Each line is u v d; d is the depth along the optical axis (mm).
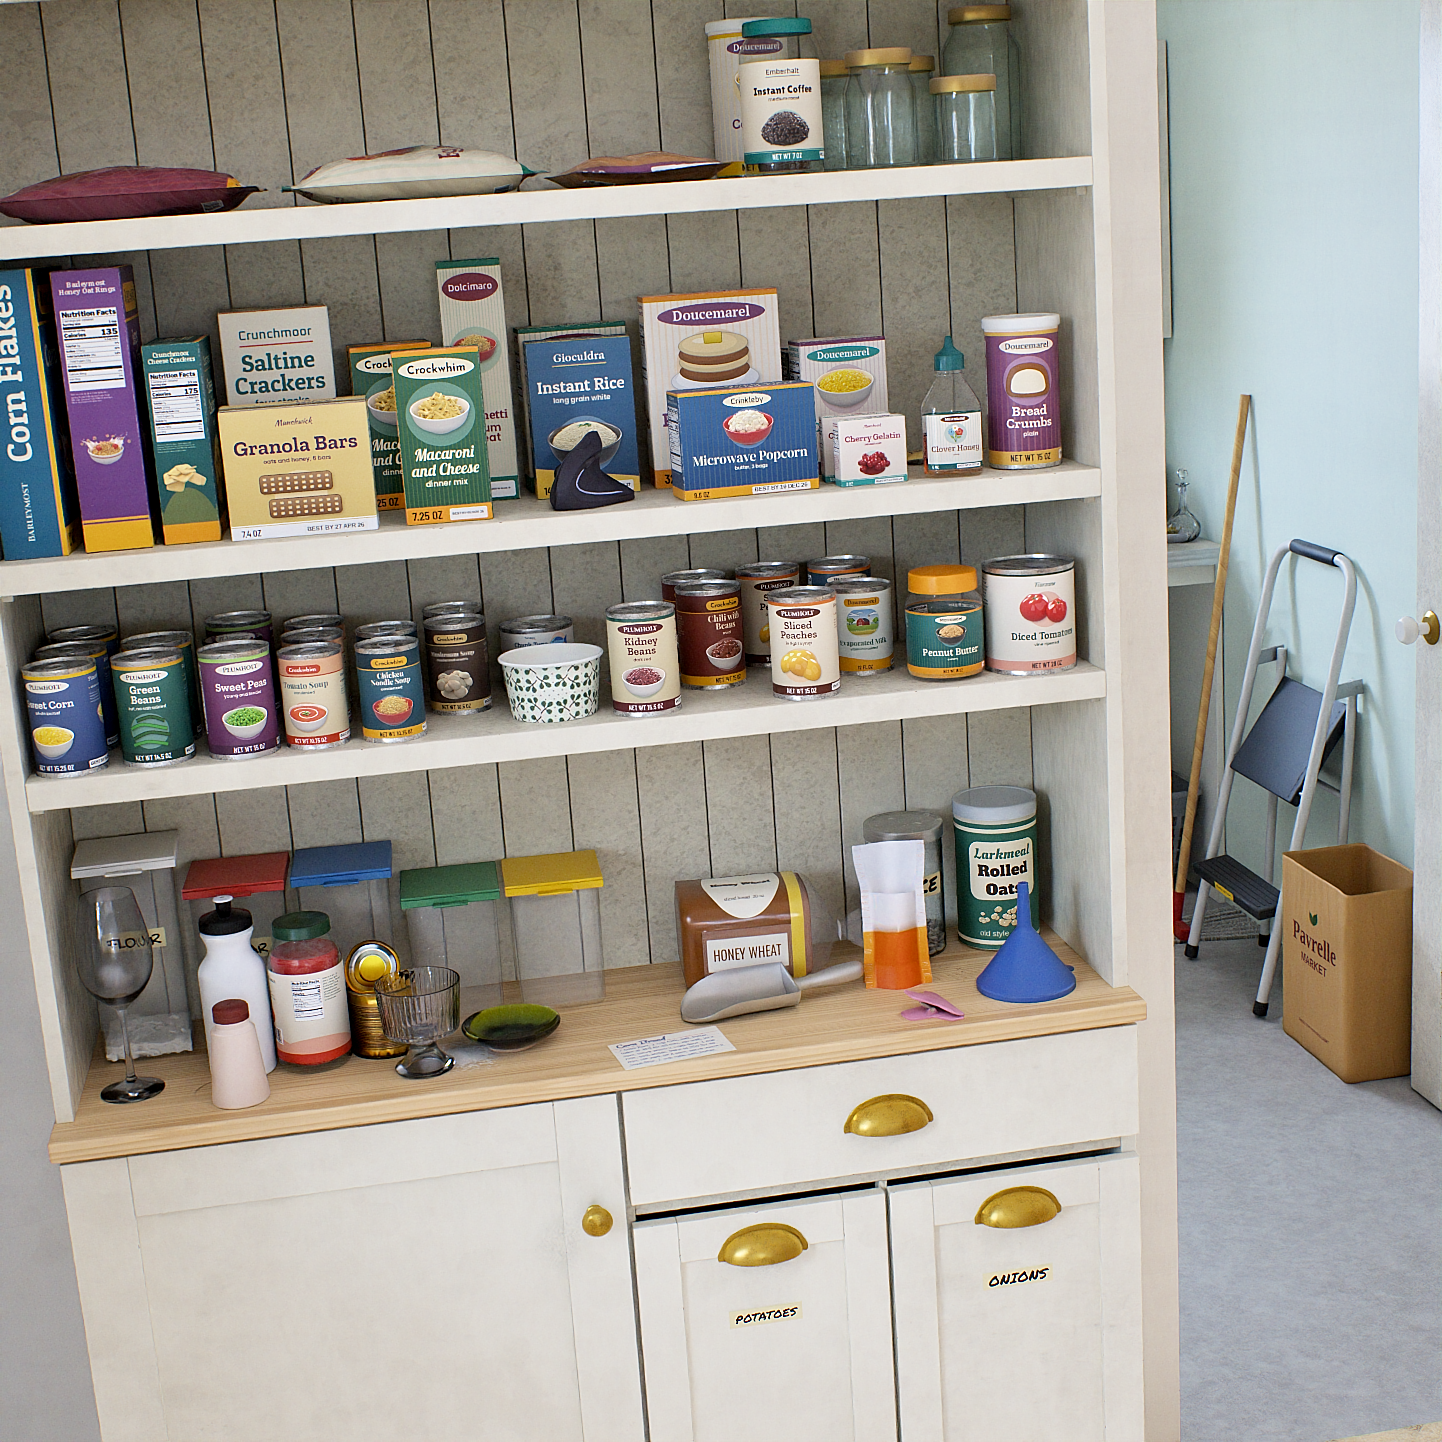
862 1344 2459
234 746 2224
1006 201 2513
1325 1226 3711
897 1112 2382
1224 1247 3664
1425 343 3865
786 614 2307
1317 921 4335
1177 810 5375
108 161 2326
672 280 2463
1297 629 4821
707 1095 2358
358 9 2338
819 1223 2416
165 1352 2318
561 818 2578
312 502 2203
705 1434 2457
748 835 2625
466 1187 2339
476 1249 2357
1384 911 4207
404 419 2205
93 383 2151
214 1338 2325
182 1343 2320
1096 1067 2436
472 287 2325
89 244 2083
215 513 2208
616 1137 2349
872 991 2499
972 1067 2408
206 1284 2310
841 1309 2454
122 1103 2315
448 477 2223
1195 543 5236
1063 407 2418
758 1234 2394
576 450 2270
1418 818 4082
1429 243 3812
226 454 2181
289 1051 2357
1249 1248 3654
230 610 2455
